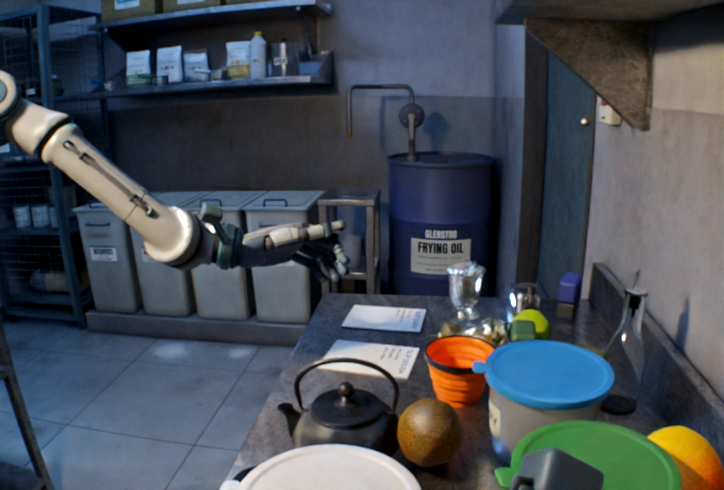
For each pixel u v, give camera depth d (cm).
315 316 101.2
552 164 188.4
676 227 70.2
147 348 272.6
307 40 302.0
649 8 62.0
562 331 91.8
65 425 200.7
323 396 61.3
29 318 308.0
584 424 47.3
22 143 64.8
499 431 58.0
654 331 71.9
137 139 333.7
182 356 264.0
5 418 201.6
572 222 160.2
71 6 311.9
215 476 176.0
